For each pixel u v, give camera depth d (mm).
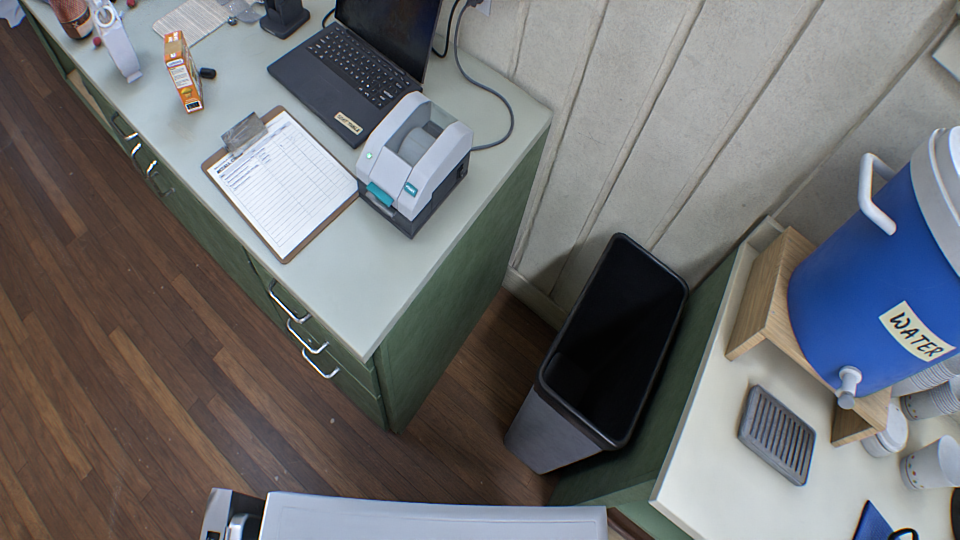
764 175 910
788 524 727
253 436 1477
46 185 1749
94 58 1013
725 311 908
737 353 831
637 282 1277
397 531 694
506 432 1623
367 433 1548
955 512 757
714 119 910
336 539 674
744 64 802
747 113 864
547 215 1449
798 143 822
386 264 884
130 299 1604
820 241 910
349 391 1387
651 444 896
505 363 1739
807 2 679
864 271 605
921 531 746
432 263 901
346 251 883
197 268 1708
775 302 776
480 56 1206
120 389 1455
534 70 1127
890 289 564
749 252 990
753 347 880
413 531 698
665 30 860
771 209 961
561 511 745
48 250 1623
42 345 1458
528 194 1389
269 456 1458
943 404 764
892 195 573
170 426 1437
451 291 1143
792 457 782
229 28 1119
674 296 1208
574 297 1635
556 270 1602
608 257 1276
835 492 764
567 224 1415
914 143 675
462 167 943
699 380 836
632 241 1201
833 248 686
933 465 716
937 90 605
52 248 1630
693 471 750
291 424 1517
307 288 837
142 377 1489
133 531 1270
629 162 1122
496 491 1527
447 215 956
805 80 745
